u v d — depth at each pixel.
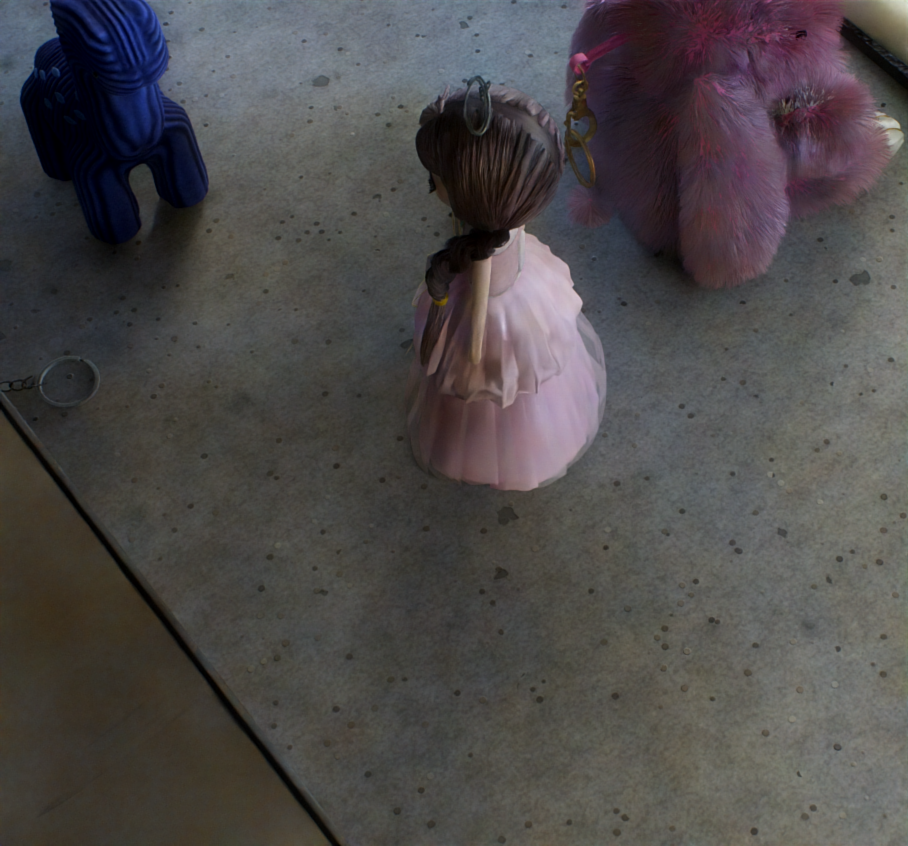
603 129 0.700
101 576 0.510
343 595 0.640
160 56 0.628
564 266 0.626
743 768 0.598
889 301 0.707
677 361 0.694
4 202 0.751
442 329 0.599
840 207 0.735
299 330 0.708
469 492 0.663
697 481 0.662
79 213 0.746
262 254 0.731
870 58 0.778
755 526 0.651
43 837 0.466
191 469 0.673
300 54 0.795
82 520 0.521
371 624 0.633
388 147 0.762
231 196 0.749
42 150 0.736
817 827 0.586
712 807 0.591
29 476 0.530
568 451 0.658
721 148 0.655
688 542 0.648
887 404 0.679
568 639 0.627
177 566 0.649
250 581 0.645
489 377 0.601
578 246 0.728
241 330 0.709
